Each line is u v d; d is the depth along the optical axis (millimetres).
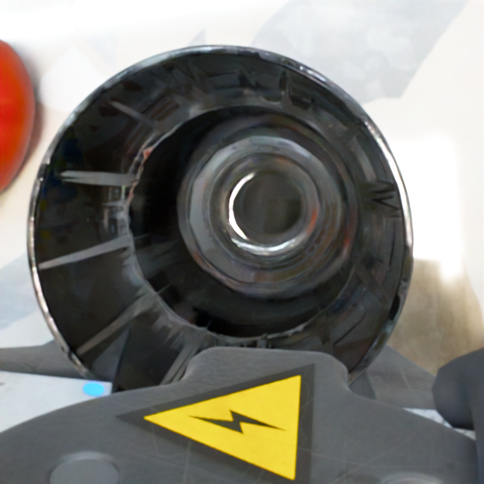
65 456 99
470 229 391
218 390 108
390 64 389
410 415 105
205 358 114
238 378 110
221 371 111
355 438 102
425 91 389
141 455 99
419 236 393
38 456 99
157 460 99
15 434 102
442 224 392
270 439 101
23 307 409
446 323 394
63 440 101
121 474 97
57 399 214
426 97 389
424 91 389
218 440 101
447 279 393
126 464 98
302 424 103
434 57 388
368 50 390
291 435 102
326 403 107
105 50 399
